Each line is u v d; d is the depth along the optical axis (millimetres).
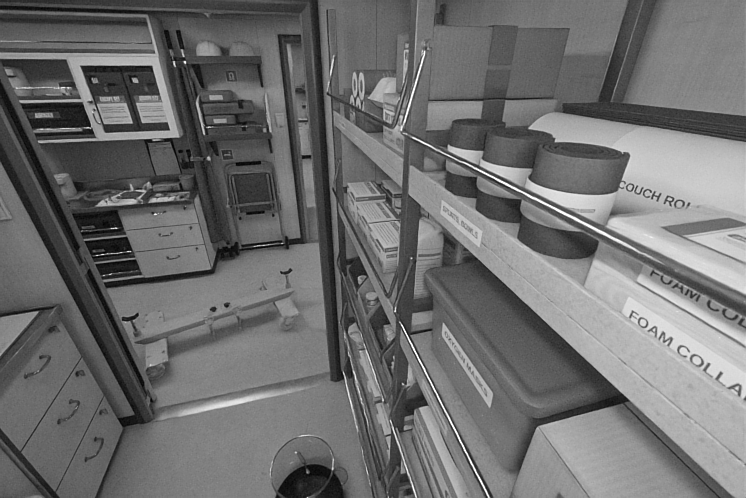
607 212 348
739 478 183
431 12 496
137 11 2602
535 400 418
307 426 1925
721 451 189
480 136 493
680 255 225
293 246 3832
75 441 1455
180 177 3098
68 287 1471
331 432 1893
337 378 2183
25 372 1244
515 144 409
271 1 1194
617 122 467
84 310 1537
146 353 2210
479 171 345
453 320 576
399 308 766
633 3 587
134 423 1927
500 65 623
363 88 1066
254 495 1616
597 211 341
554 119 541
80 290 1491
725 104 513
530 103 668
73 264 1441
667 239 237
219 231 3367
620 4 645
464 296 613
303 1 1218
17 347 1222
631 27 595
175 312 2809
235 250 3562
